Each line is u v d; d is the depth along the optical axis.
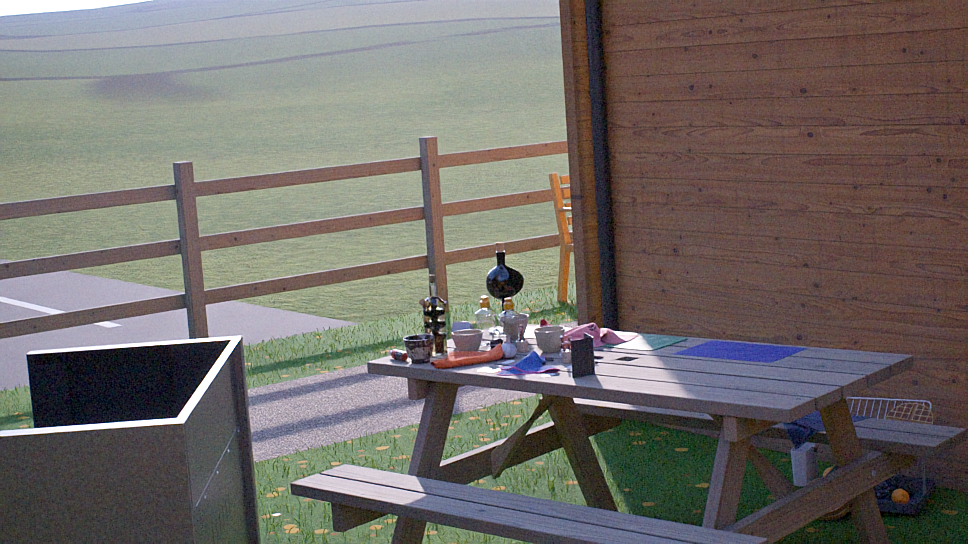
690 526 3.875
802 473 5.434
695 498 5.599
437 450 4.687
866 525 4.591
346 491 4.409
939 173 5.355
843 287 5.769
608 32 6.619
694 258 6.386
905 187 5.479
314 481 4.540
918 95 5.380
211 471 3.781
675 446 6.340
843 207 5.717
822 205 5.796
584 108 6.757
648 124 6.497
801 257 5.915
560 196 10.159
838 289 5.790
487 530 4.039
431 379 4.596
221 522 3.876
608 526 3.925
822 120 5.740
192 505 3.330
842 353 4.418
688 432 6.574
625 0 6.507
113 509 3.321
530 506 4.140
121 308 8.841
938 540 4.959
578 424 5.236
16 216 8.424
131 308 8.880
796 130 5.848
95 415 4.373
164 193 8.957
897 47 5.424
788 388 4.024
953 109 5.273
